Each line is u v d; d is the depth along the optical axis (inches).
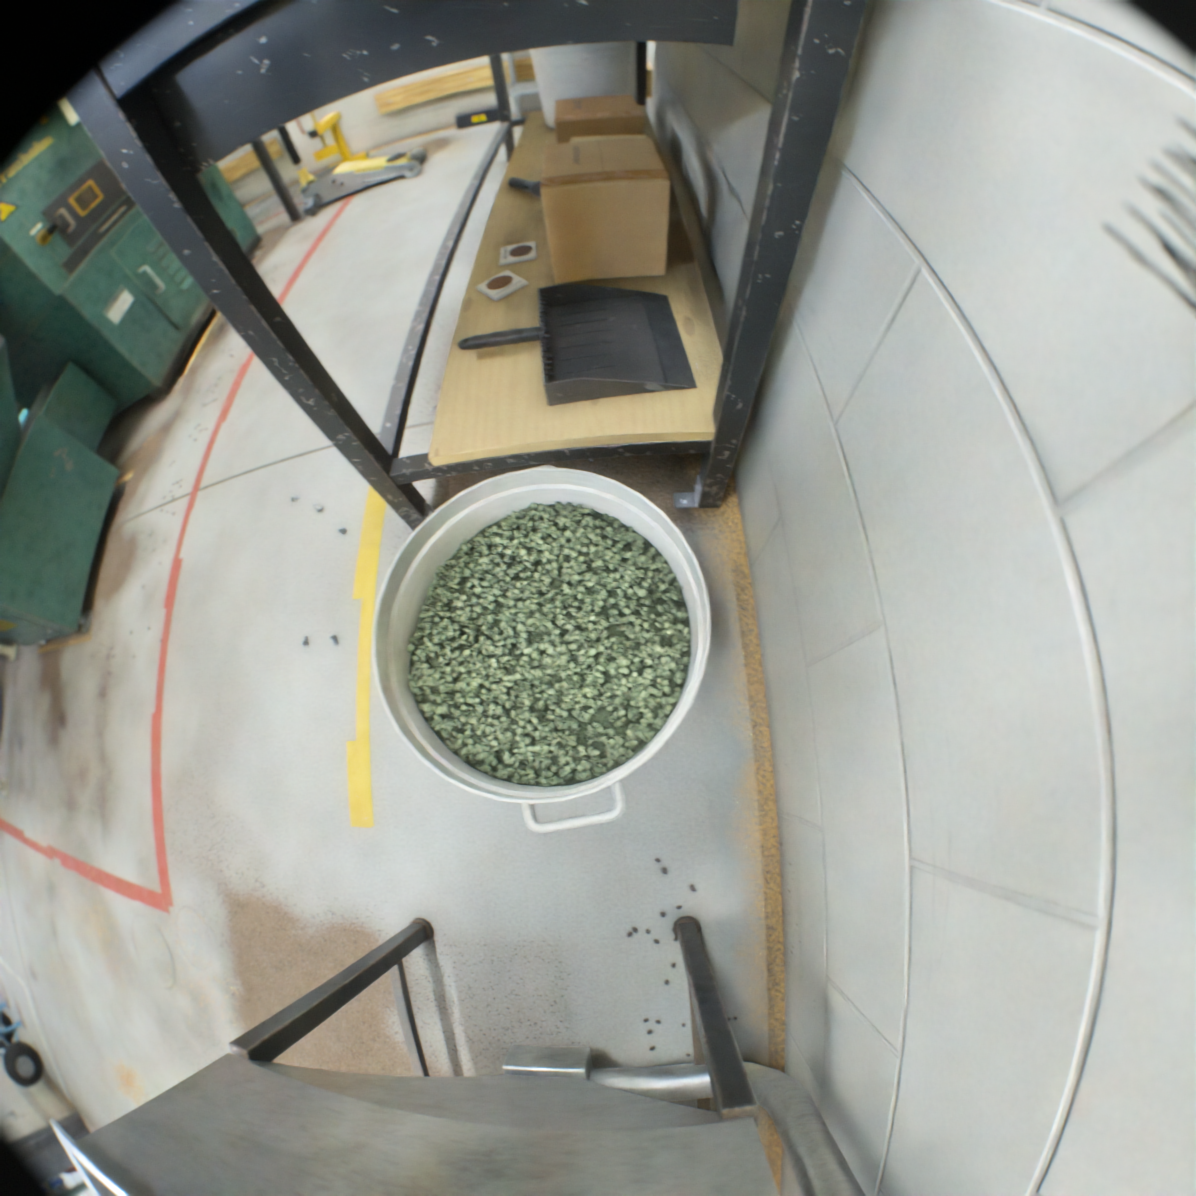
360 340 36.54
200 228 6.52
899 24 3.55
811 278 14.69
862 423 13.81
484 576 19.27
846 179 9.81
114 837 25.08
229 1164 3.74
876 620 14.83
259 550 31.40
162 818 26.09
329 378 16.87
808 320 16.02
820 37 4.47
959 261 7.04
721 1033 13.55
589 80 28.06
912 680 12.79
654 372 24.59
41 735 26.33
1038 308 5.49
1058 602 6.93
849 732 17.47
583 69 26.32
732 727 29.24
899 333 10.41
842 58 5.00
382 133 49.67
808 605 21.15
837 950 17.85
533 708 18.58
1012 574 8.20
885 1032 12.52
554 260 24.69
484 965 25.56
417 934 24.23
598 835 27.70
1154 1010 3.26
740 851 27.61
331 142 46.74
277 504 32.33
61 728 26.79
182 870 25.28
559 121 25.57
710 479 28.51
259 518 32.06
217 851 26.00
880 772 14.92
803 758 23.01
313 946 25.02
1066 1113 4.00
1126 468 4.76
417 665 18.50
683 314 26.06
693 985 17.75
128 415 36.39
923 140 5.92
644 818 27.98
